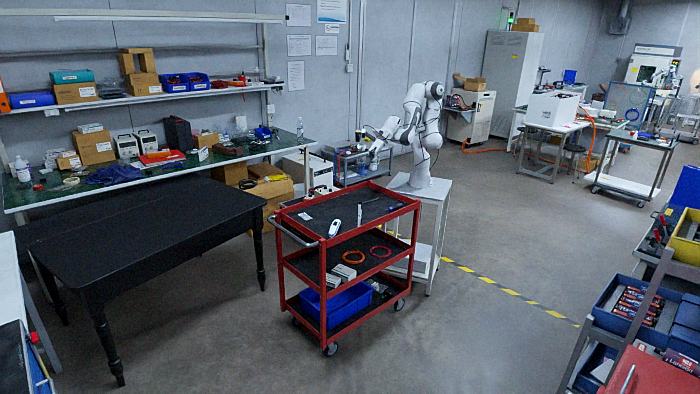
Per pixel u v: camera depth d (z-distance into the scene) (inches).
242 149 126.57
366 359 88.29
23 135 107.88
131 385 79.14
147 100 118.03
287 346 91.25
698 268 51.66
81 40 110.17
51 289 88.66
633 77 362.04
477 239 141.50
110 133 124.01
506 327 98.97
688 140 288.33
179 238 80.50
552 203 173.88
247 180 134.69
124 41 118.03
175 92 122.82
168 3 122.96
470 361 88.33
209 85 129.33
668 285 75.33
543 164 220.21
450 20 226.82
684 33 357.49
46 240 77.80
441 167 215.81
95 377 80.42
